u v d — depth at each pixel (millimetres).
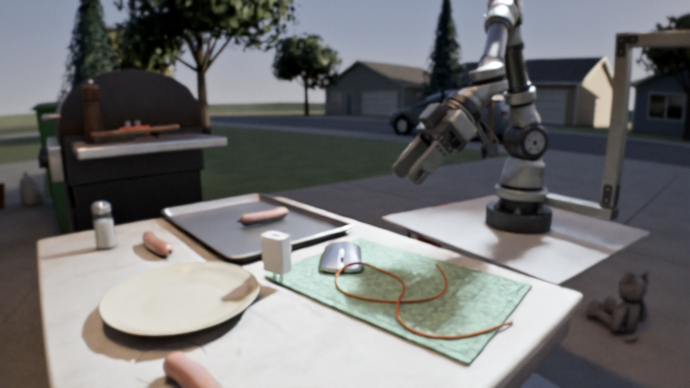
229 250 677
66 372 339
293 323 452
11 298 1778
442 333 423
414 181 613
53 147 1086
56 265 590
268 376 358
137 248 680
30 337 1467
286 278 562
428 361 382
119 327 393
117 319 419
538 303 493
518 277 573
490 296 506
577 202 860
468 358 378
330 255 601
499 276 567
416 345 410
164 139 1122
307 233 772
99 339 399
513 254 791
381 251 670
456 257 654
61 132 1092
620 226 972
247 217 796
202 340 412
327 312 478
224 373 360
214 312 459
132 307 459
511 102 899
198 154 1404
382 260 631
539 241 867
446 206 1178
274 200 984
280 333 431
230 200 990
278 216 841
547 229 927
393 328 435
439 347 398
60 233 2840
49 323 421
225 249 681
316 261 625
